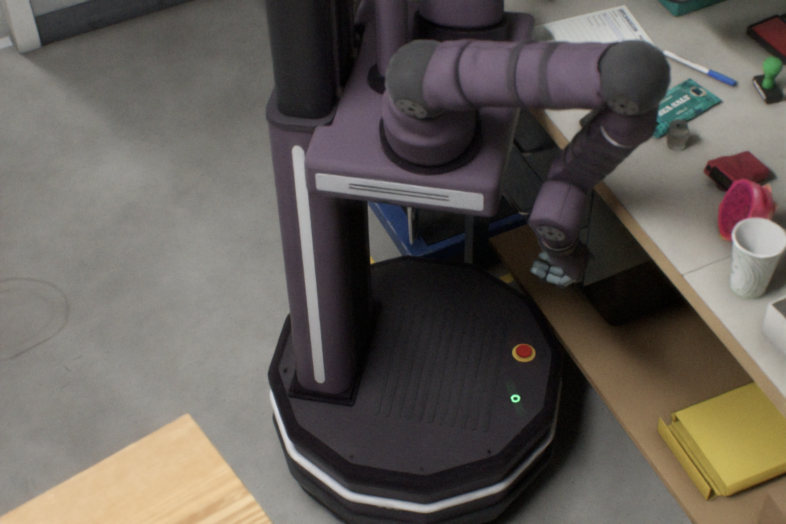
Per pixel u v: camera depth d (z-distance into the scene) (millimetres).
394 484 2733
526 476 2907
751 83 2500
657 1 2667
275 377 2904
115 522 1820
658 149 2391
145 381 3227
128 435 3125
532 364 2907
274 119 2331
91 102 3894
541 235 2207
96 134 3804
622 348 2963
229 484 1855
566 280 2378
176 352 3282
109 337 3318
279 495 3008
